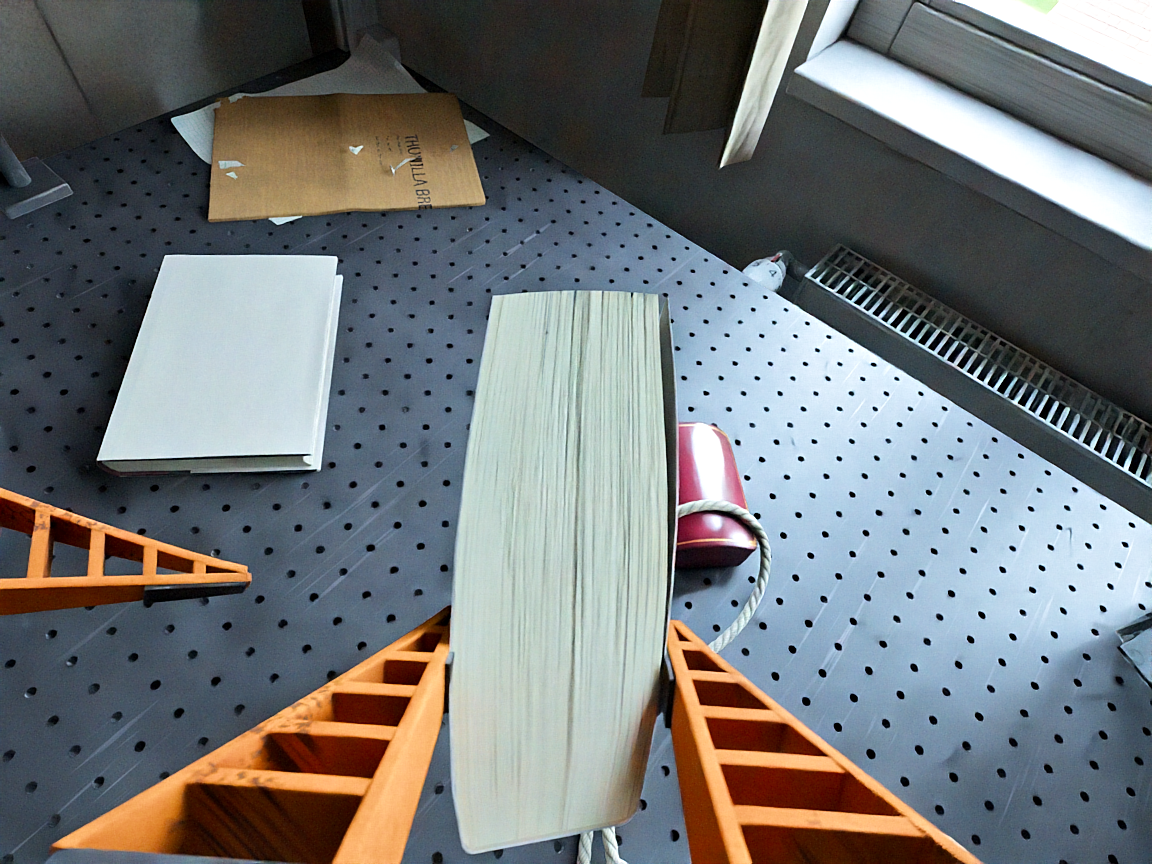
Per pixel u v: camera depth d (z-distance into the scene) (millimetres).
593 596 115
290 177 678
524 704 105
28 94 890
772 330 639
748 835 72
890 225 820
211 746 391
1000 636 487
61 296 569
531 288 634
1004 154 698
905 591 499
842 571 502
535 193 715
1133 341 718
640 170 1031
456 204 685
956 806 419
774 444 562
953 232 775
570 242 677
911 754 434
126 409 481
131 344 545
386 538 476
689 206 1009
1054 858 409
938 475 570
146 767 381
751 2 695
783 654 461
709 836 75
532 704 105
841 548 514
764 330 638
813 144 824
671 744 420
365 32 791
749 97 705
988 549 528
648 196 1052
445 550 476
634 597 115
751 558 500
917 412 601
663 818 397
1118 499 709
